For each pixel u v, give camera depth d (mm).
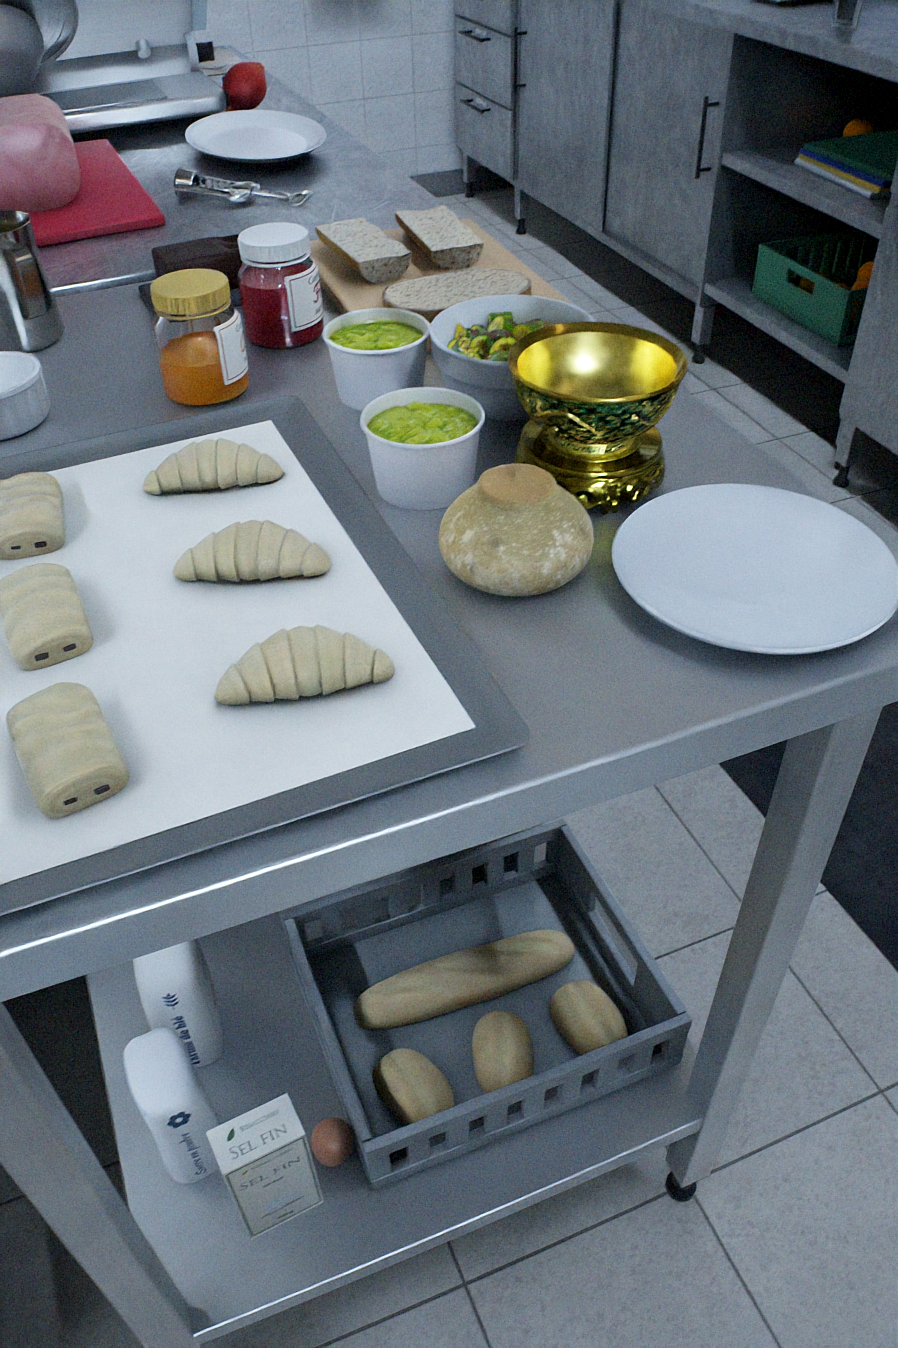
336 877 550
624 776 594
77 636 634
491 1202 1026
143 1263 800
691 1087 1091
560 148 3317
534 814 583
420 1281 1186
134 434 849
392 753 576
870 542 702
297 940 1146
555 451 760
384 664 613
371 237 1090
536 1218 1237
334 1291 1180
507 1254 1207
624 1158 1066
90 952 513
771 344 3051
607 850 1658
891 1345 1118
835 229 2854
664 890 1597
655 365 766
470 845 578
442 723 593
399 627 659
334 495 779
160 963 1041
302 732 590
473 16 3564
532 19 3247
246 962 1241
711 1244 1209
